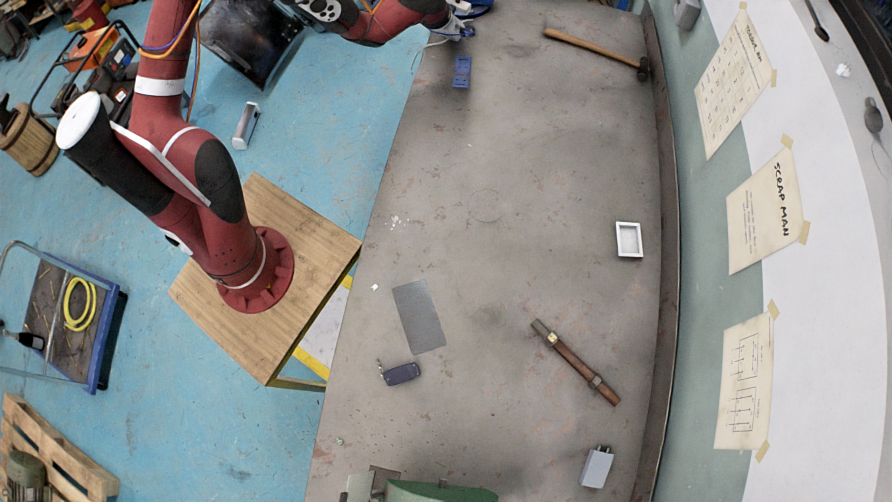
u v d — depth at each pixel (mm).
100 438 1477
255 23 1916
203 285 897
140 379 1604
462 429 754
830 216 356
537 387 778
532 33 1102
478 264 866
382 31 784
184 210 571
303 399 1600
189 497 1415
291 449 1524
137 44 1583
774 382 418
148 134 595
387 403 773
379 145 2003
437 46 1083
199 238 630
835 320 323
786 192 459
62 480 1237
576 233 886
